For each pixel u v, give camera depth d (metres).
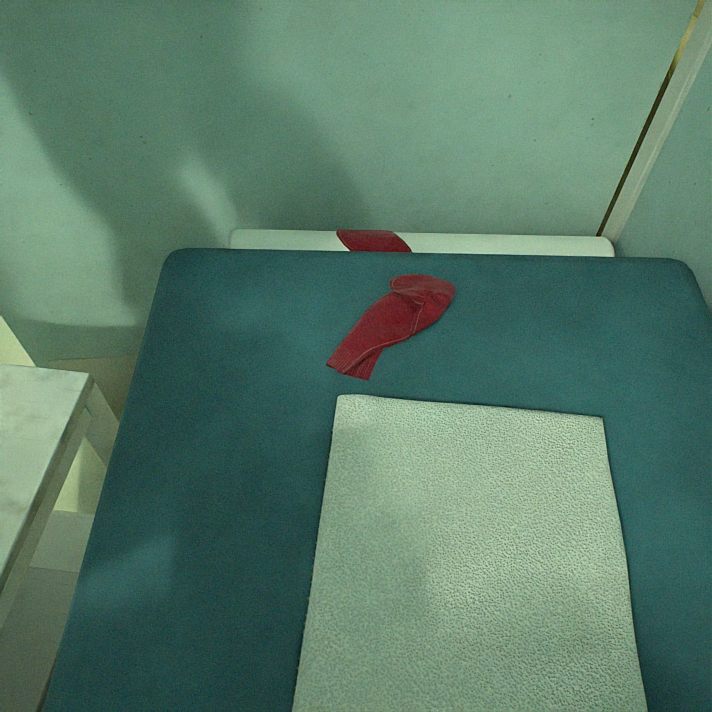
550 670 0.452
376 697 0.440
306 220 0.944
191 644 0.467
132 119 0.784
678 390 0.609
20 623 0.833
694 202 0.754
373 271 0.695
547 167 0.906
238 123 0.803
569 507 0.526
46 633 0.826
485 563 0.497
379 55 0.748
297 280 0.685
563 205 0.968
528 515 0.521
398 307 0.655
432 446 0.557
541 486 0.537
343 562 0.495
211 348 0.628
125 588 0.490
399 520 0.517
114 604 0.482
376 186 0.905
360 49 0.739
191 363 0.617
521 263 0.707
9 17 0.675
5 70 0.720
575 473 0.544
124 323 1.095
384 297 0.658
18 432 0.636
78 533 1.009
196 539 0.514
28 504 0.592
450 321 0.655
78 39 0.700
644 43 0.767
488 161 0.887
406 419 0.571
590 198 0.961
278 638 0.470
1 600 0.561
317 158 0.857
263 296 0.670
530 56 0.766
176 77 0.746
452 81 0.783
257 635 0.471
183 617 0.478
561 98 0.817
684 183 0.778
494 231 0.999
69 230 0.917
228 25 0.703
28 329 1.084
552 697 0.442
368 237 0.810
